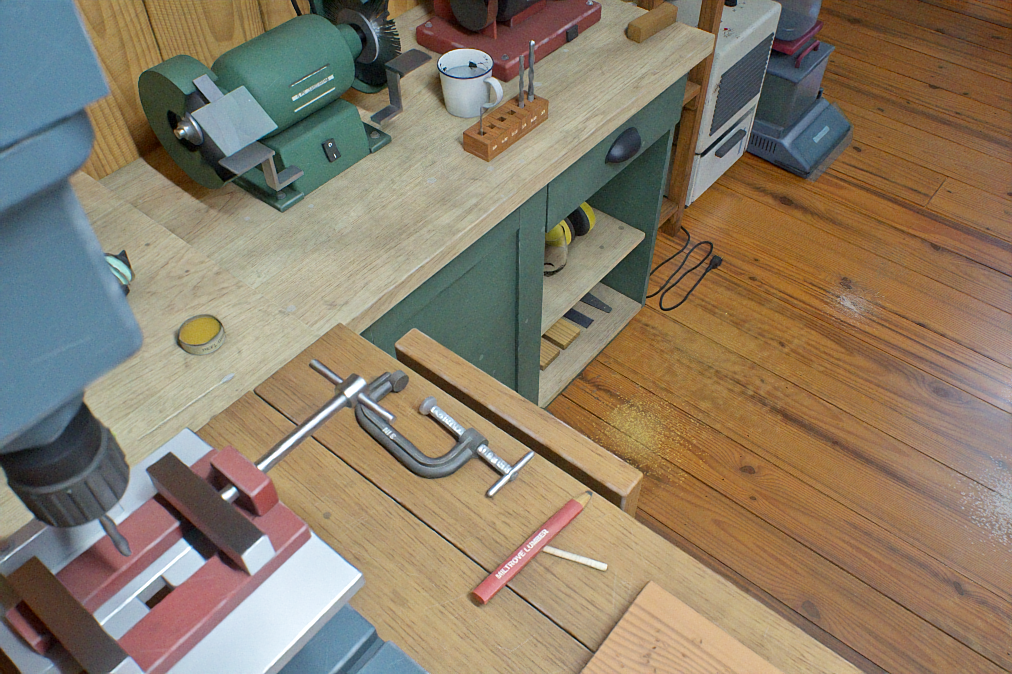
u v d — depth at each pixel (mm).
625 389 2012
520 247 1386
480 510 774
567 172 1390
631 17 1586
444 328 1331
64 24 224
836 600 1660
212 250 1157
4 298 272
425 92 1417
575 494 785
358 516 770
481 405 863
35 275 277
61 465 365
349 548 749
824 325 2148
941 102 2821
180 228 1188
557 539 754
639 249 1953
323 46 1173
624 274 2038
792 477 1848
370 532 759
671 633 680
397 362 892
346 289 1106
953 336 2123
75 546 510
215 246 1163
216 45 1316
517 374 1628
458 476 798
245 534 474
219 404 906
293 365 890
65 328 296
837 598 1662
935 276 2266
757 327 2144
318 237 1174
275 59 1133
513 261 1407
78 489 378
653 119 1558
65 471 369
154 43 1232
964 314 2173
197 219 1201
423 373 906
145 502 516
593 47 1514
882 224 2408
